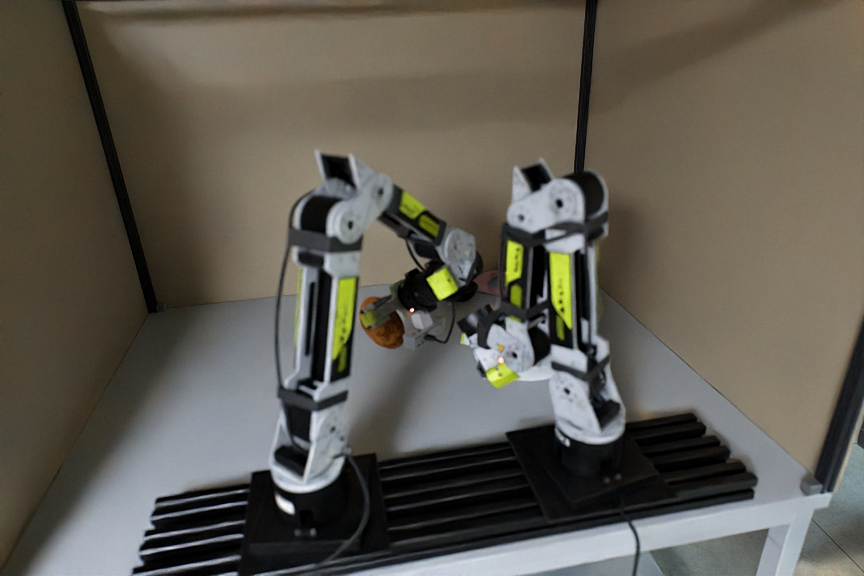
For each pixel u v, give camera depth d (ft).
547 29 4.504
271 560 2.327
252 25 4.114
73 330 3.423
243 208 4.631
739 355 3.277
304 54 4.253
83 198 3.772
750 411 3.240
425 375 3.778
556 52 4.589
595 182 2.284
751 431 3.160
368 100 4.470
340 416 2.398
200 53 4.125
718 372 3.479
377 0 4.197
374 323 3.137
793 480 2.823
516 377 2.861
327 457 2.385
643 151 4.018
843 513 5.758
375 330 3.395
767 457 2.973
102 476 3.029
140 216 4.508
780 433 3.033
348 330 2.319
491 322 2.727
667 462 2.784
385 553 2.345
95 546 2.617
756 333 3.122
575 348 2.477
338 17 4.195
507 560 2.513
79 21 3.894
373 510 2.545
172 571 2.337
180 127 4.299
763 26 2.841
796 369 2.875
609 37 4.305
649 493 2.577
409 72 4.442
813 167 2.642
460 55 4.461
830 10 2.473
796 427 2.920
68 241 3.490
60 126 3.565
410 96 4.517
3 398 2.668
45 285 3.160
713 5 3.172
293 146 4.506
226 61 4.176
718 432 3.161
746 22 2.948
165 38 4.047
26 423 2.830
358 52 4.316
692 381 3.606
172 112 4.248
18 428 2.760
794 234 2.792
